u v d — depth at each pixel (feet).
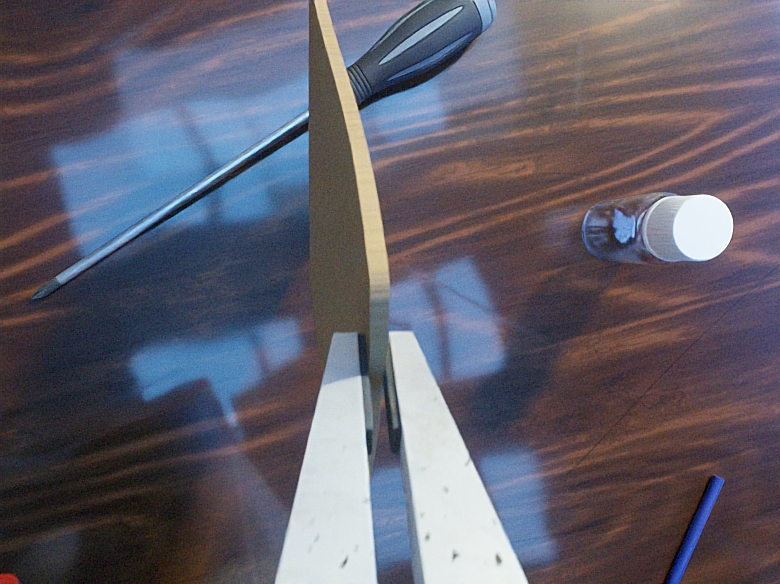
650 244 0.961
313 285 0.910
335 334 0.489
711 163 1.195
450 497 0.362
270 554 1.192
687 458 1.262
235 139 1.096
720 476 1.274
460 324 1.179
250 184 1.108
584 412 1.226
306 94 1.100
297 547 0.331
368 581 0.316
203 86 1.080
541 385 1.210
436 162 1.138
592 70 1.149
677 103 1.174
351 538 0.337
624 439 1.242
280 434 1.166
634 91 1.162
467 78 1.127
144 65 1.066
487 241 1.166
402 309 1.163
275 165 1.109
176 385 1.135
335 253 0.657
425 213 1.147
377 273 0.386
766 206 1.217
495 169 1.151
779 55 1.184
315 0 0.656
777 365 1.259
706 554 1.292
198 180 1.098
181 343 1.127
